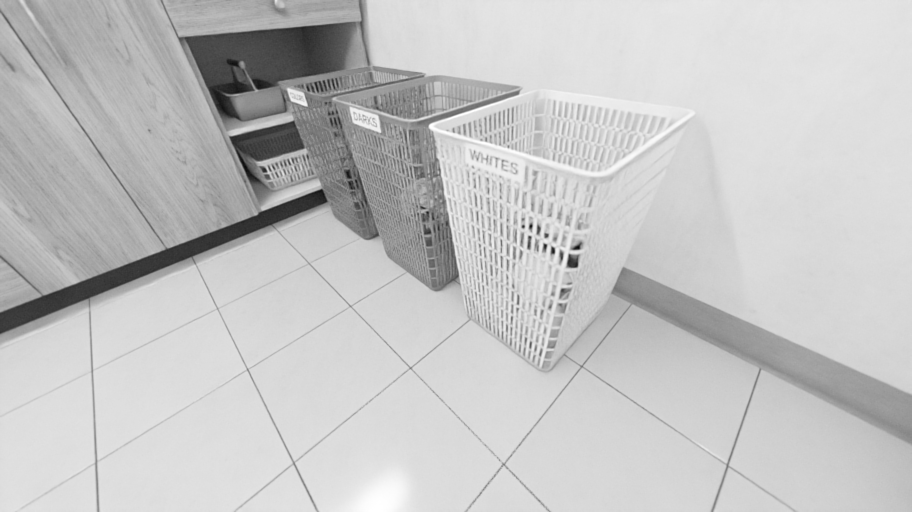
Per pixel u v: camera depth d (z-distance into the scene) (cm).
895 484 60.4
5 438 75.5
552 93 84.8
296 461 68.7
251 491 64.7
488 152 55.8
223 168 118.6
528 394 77.6
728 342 83.7
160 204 110.3
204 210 119.7
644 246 89.3
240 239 137.3
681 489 61.5
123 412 79.1
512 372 82.4
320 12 120.4
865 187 56.2
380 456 68.5
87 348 95.3
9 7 76.8
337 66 157.1
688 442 67.7
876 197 55.8
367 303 104.0
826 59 53.3
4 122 82.5
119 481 67.3
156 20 93.4
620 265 84.3
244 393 81.5
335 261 122.1
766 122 61.5
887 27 48.0
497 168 55.9
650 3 66.2
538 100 93.3
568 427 71.2
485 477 64.6
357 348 90.5
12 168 86.2
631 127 74.5
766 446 66.4
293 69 171.5
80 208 97.7
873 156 54.1
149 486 66.3
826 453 64.9
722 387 76.6
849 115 54.1
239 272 119.8
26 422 78.3
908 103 49.5
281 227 143.3
